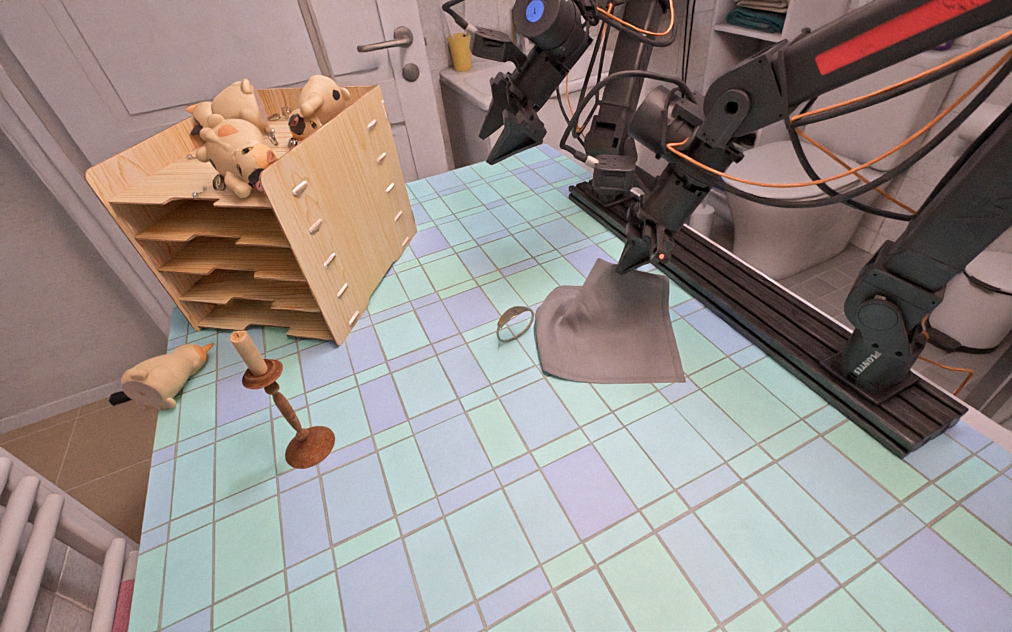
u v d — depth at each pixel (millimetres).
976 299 1473
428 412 600
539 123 600
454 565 459
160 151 675
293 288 712
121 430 1643
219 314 770
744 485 493
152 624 443
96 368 1700
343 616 434
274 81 1261
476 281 798
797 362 578
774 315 632
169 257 700
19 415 1668
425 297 777
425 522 493
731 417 555
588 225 898
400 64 1343
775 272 1884
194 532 508
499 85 692
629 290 658
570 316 674
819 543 445
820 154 1736
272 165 545
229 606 449
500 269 817
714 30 1976
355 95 772
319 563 472
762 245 1797
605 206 878
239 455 577
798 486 487
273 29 1196
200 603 453
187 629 438
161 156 677
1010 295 1408
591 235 872
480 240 892
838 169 1644
